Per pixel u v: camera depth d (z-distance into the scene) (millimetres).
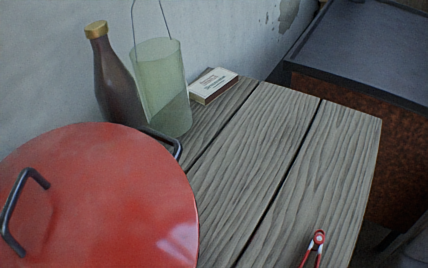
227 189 430
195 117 561
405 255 541
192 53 669
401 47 744
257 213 393
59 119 401
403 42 772
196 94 583
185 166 471
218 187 434
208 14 669
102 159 245
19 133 339
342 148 465
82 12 370
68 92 402
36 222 187
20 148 281
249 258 343
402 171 653
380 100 580
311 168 442
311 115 536
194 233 198
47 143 275
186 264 179
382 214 796
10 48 287
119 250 178
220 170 458
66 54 374
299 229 365
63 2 334
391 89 580
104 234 185
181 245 189
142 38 507
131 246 182
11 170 243
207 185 438
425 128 537
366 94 575
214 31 720
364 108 621
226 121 549
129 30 471
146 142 270
